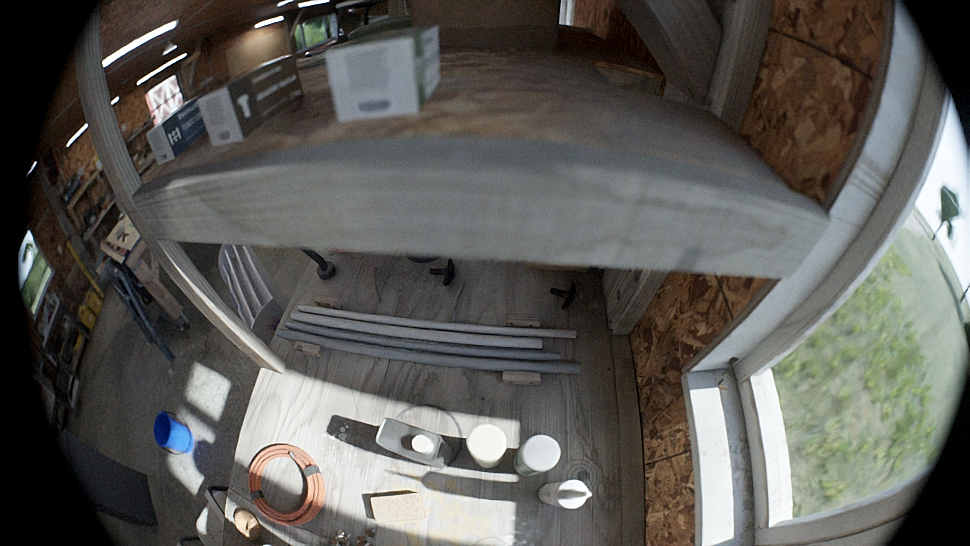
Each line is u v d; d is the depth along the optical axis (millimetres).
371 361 742
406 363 746
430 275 941
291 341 756
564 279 943
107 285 1802
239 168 210
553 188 213
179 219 250
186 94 3026
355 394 676
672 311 590
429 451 464
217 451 1137
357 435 606
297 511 424
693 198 205
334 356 741
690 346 500
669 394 545
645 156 215
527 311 864
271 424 582
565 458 594
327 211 239
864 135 121
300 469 520
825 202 199
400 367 737
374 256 989
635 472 557
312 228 255
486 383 720
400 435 482
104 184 1589
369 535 437
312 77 449
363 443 594
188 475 917
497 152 205
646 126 261
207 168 222
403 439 477
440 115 254
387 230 253
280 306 1097
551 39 510
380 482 535
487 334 812
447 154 203
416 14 474
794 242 221
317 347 723
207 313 464
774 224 210
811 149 213
